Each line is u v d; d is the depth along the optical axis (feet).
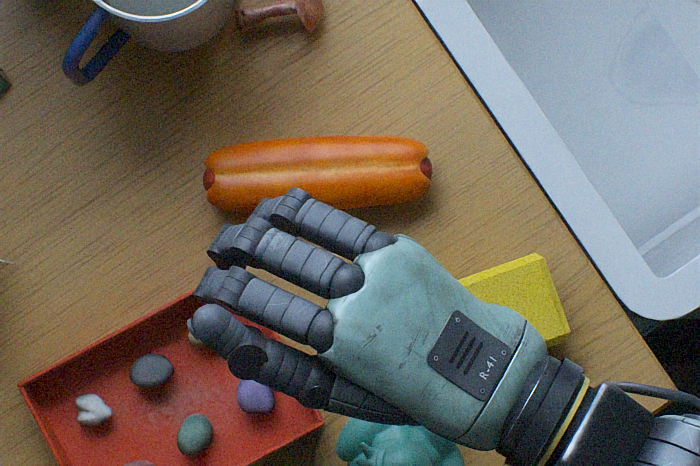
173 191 3.225
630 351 3.232
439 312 2.558
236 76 3.244
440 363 2.545
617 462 2.578
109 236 3.215
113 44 3.129
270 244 2.573
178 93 3.238
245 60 3.247
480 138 3.251
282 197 2.668
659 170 4.022
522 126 3.256
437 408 2.553
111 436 3.179
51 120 3.227
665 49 4.042
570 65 4.032
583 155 4.018
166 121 3.234
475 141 3.251
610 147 4.022
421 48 3.260
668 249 3.730
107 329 3.203
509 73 3.262
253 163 3.134
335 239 2.584
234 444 3.186
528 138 3.254
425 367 2.538
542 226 3.244
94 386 3.185
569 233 3.251
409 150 3.151
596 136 4.022
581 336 3.231
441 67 3.258
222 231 2.707
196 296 2.659
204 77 3.242
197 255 3.218
